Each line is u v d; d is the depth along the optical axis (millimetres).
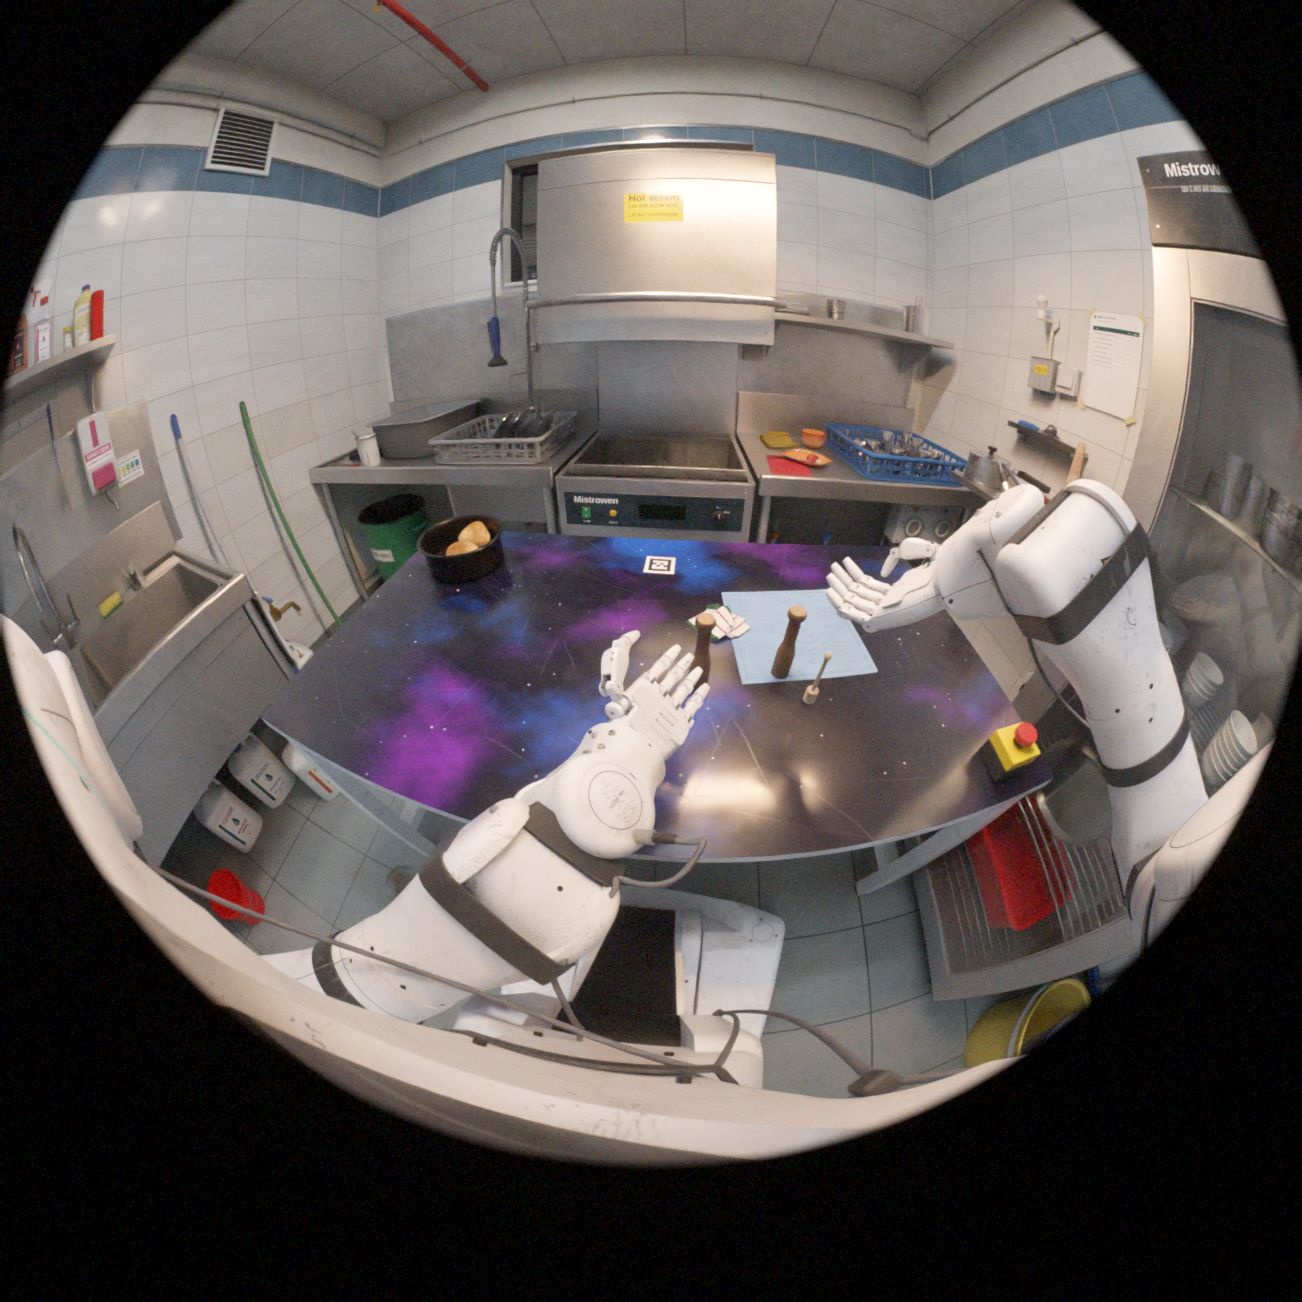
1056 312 668
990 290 971
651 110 1141
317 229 1030
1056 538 152
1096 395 573
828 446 1582
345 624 640
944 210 1093
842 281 1432
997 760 332
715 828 356
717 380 1655
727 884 726
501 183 1335
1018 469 967
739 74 995
